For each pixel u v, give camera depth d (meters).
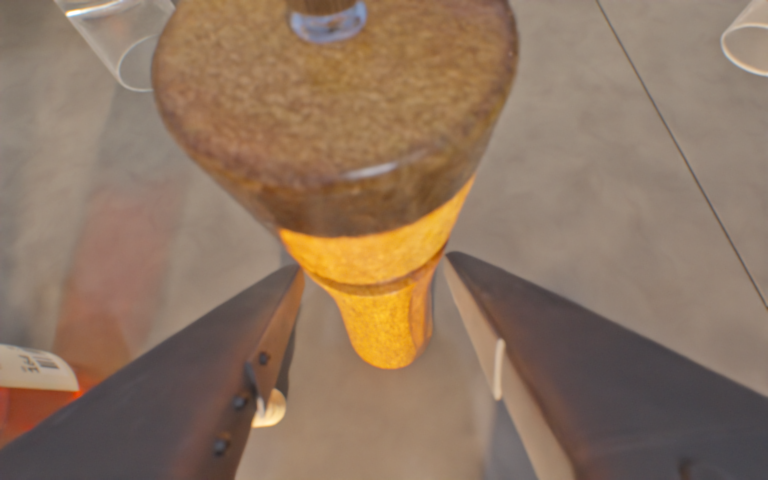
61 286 0.266
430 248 0.080
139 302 0.258
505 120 0.303
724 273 0.243
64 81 0.351
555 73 0.321
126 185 0.298
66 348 0.247
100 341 0.248
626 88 0.310
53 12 0.395
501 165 0.286
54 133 0.325
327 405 0.224
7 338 0.252
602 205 0.268
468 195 0.277
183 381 0.062
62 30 0.382
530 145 0.292
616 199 0.269
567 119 0.300
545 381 0.056
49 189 0.301
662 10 0.345
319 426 0.220
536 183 0.278
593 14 0.348
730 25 0.332
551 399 0.053
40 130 0.328
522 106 0.308
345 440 0.216
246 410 0.065
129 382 0.062
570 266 0.251
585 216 0.265
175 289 0.260
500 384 0.071
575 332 0.067
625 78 0.314
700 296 0.238
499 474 0.205
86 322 0.254
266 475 0.211
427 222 0.062
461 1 0.054
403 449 0.213
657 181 0.273
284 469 0.212
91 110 0.334
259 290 0.097
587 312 0.074
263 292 0.096
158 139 0.316
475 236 0.263
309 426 0.220
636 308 0.237
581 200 0.270
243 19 0.055
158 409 0.055
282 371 0.234
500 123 0.303
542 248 0.257
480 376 0.226
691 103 0.300
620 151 0.285
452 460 0.209
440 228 0.072
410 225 0.060
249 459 0.215
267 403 0.074
